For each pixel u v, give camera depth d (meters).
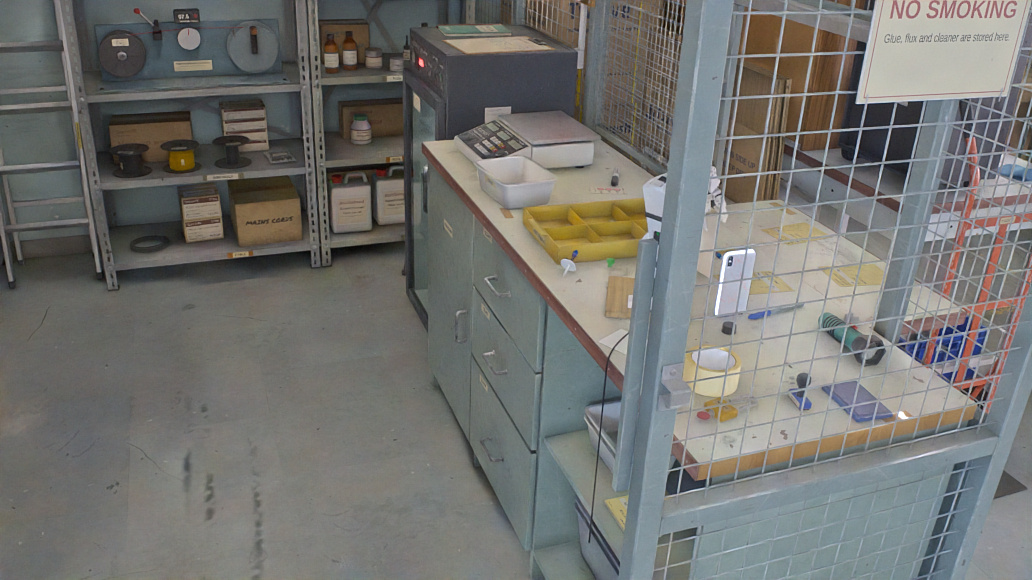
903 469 1.476
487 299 2.398
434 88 2.997
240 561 2.386
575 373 2.126
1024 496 2.755
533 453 2.207
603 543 2.105
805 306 1.888
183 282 3.862
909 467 1.480
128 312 3.601
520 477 2.307
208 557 2.393
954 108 1.583
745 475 1.438
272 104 4.110
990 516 2.665
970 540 1.643
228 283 3.871
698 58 1.009
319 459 2.798
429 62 3.018
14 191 3.881
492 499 2.661
